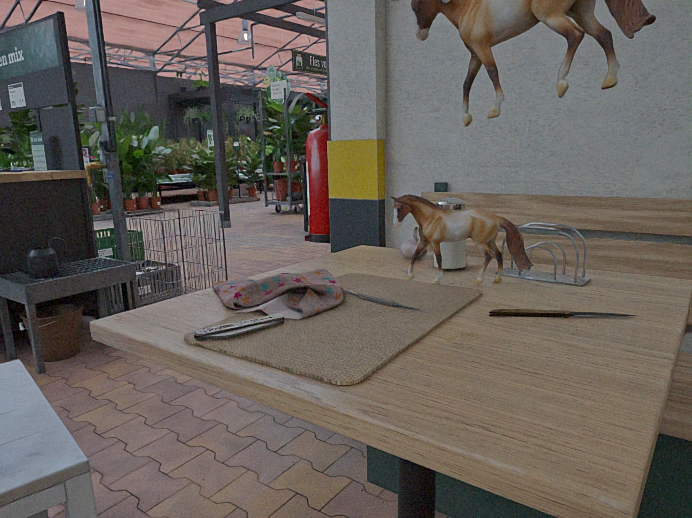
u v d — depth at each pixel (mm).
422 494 825
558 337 614
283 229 6549
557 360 548
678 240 1282
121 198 2720
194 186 10811
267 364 554
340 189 1795
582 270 937
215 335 622
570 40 462
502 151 1499
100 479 1566
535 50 1395
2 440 663
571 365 535
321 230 1932
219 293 816
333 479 1536
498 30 502
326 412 470
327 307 720
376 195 1712
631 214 1303
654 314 687
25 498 577
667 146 1259
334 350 580
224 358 578
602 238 1359
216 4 6332
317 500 1446
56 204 2686
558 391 479
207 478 1557
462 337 622
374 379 515
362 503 1428
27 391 802
